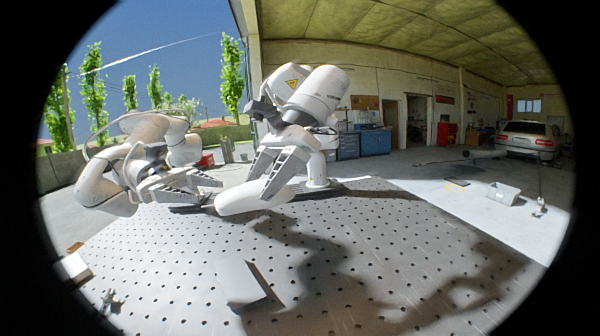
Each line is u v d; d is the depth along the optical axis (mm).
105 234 424
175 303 224
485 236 335
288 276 342
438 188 2049
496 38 2001
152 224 557
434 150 4819
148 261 341
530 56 2057
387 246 413
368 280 306
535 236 671
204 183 261
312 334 186
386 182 913
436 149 4972
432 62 4516
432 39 3082
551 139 1733
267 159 265
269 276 342
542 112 3991
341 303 253
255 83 2896
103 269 252
